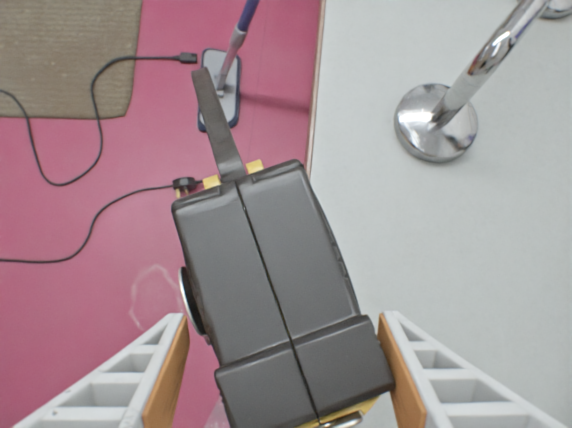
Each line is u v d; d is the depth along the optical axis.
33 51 1.242
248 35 1.293
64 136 1.193
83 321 1.080
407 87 0.269
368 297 0.237
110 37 1.263
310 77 1.268
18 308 1.081
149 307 1.095
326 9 0.280
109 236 1.133
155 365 0.099
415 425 0.089
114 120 1.211
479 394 0.094
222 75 1.148
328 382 0.103
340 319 0.109
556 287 0.243
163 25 1.289
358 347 0.104
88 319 1.082
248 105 1.238
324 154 0.256
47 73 1.227
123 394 0.095
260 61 1.274
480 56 0.200
